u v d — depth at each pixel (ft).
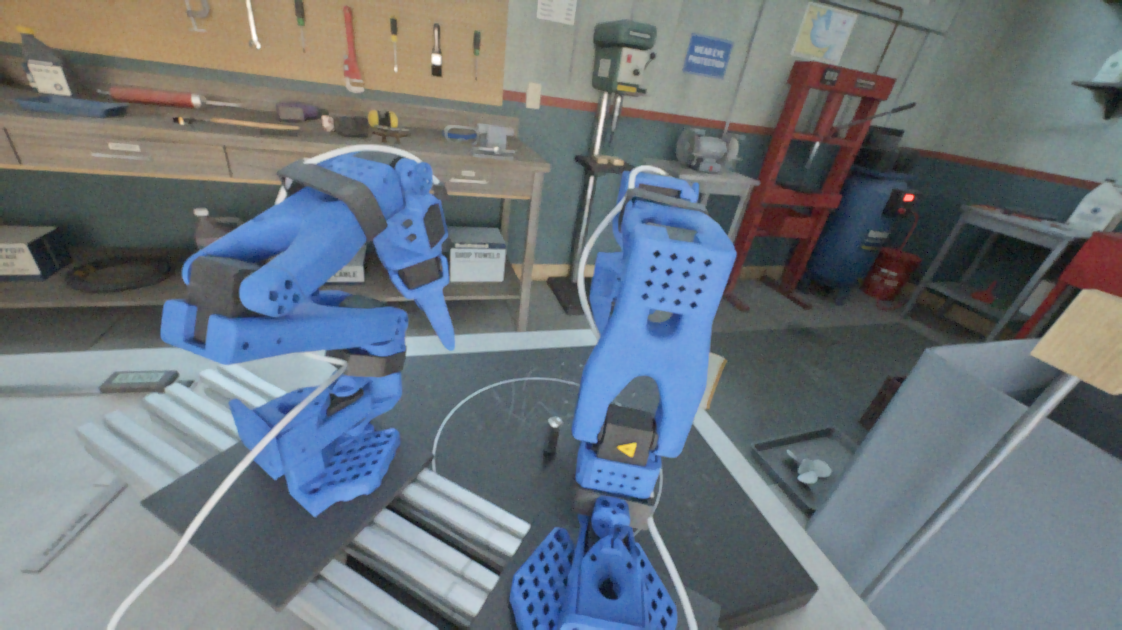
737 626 1.143
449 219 8.338
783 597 1.155
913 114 10.347
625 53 6.565
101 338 5.945
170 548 1.137
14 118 4.256
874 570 3.861
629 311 0.722
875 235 9.781
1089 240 7.589
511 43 7.140
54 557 1.079
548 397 1.731
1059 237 8.016
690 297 0.697
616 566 0.800
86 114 4.625
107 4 5.542
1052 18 9.164
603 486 0.919
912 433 3.527
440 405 1.605
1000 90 10.005
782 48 8.551
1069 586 2.698
